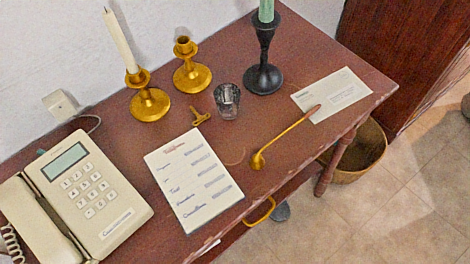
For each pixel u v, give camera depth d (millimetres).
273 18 625
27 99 663
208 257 1101
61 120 706
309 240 1315
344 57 805
